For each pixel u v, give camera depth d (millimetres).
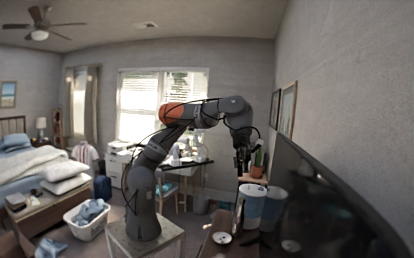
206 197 2675
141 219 962
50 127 3659
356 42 411
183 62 2930
